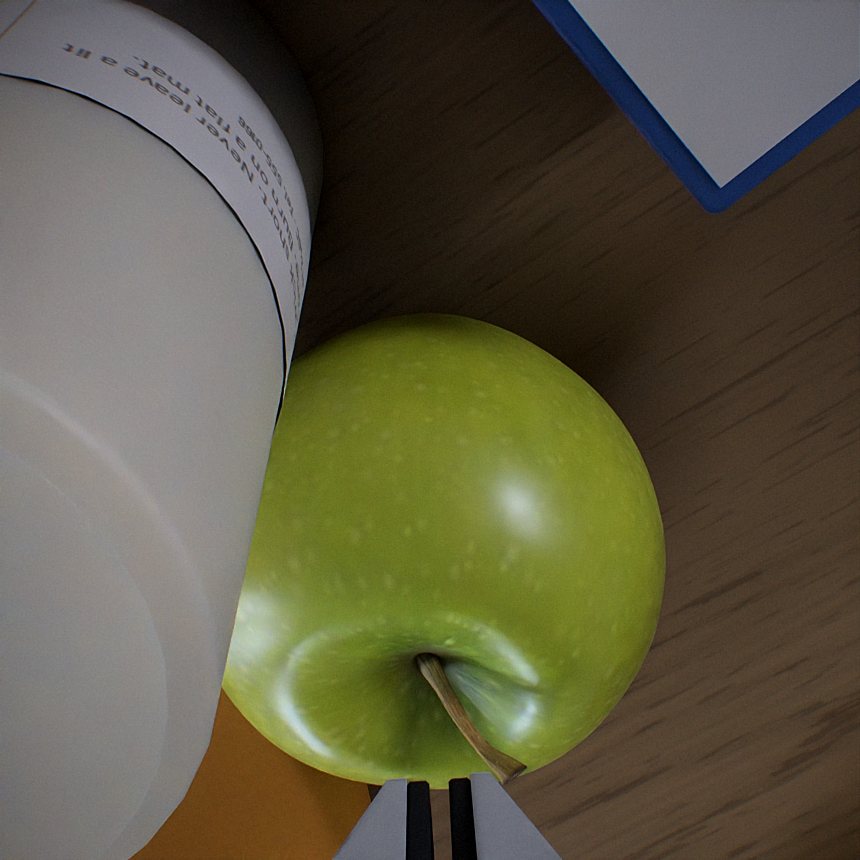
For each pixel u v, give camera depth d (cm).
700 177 19.9
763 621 29.9
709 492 28.5
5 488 12.1
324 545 20.9
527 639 21.1
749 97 19.4
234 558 14.3
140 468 12.5
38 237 13.9
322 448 21.3
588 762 31.7
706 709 31.0
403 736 23.2
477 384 21.8
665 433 27.8
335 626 21.2
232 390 15.4
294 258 20.1
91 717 13.3
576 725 22.6
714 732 31.3
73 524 12.2
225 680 23.1
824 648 30.2
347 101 24.8
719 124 19.5
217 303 15.9
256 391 16.4
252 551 21.5
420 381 21.8
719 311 26.6
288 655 21.8
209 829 29.3
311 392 22.3
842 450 28.0
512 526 20.9
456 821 12.6
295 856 29.6
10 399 11.9
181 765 13.7
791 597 29.6
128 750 13.4
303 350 27.0
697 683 30.7
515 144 25.1
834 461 28.1
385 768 23.3
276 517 21.3
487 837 12.1
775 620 29.9
